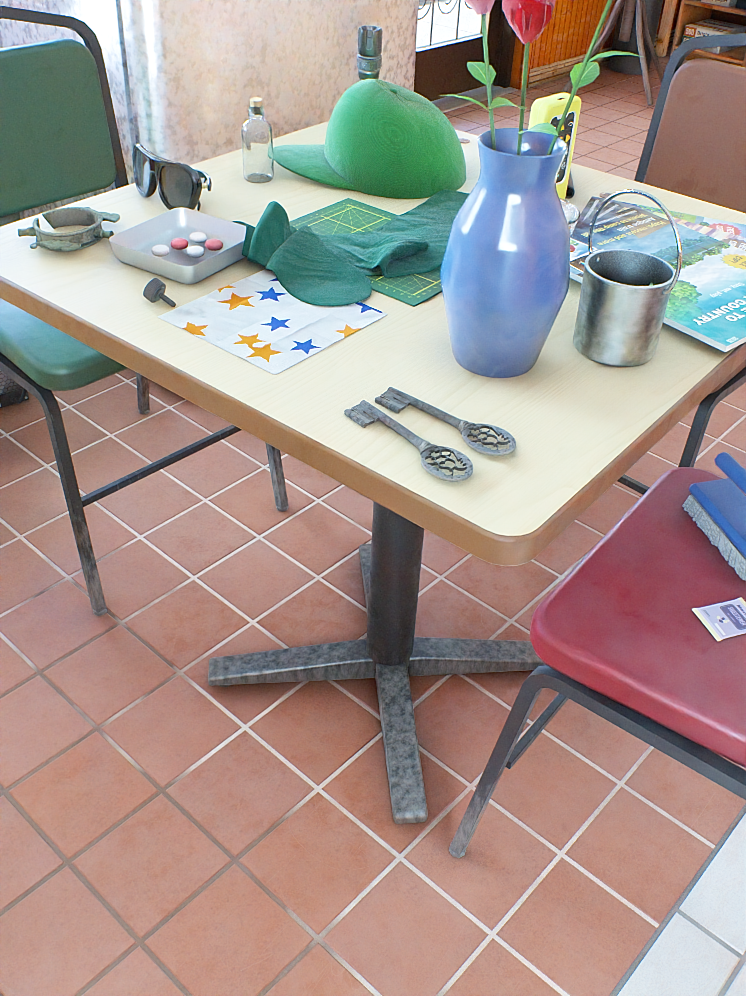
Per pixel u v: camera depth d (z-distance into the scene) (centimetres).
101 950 117.9
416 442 76.8
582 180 128.2
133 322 92.1
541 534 70.2
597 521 188.6
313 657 151.0
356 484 76.4
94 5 173.0
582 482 74.7
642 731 97.1
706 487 114.7
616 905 125.3
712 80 160.2
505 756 113.2
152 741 143.1
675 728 95.0
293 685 152.8
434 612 166.9
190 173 109.7
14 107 151.6
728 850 132.3
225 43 176.7
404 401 81.9
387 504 75.1
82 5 175.7
